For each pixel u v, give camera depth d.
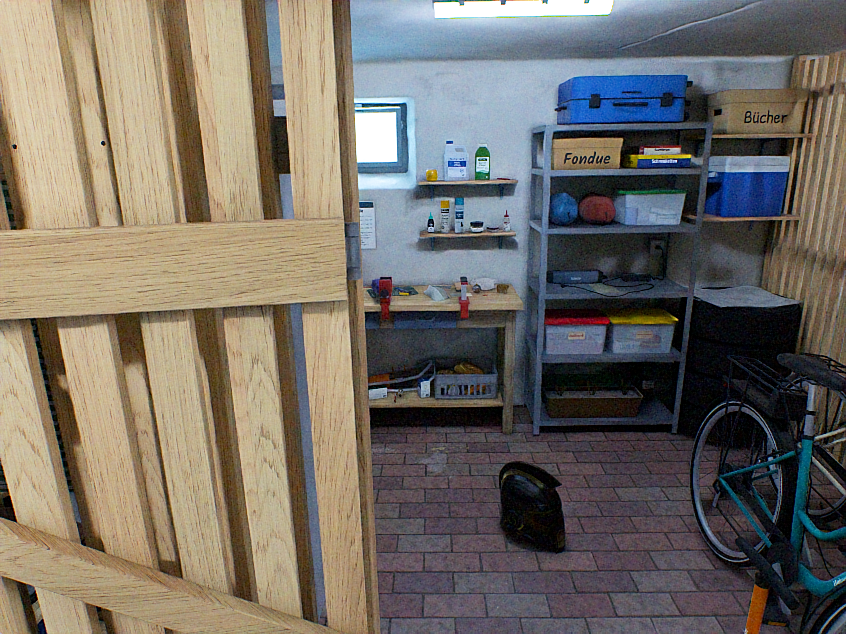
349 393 0.606
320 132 0.529
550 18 2.303
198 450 0.597
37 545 0.576
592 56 3.253
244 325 0.568
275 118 0.592
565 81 3.152
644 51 3.118
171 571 0.730
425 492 2.975
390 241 3.668
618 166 3.142
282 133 0.596
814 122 3.134
